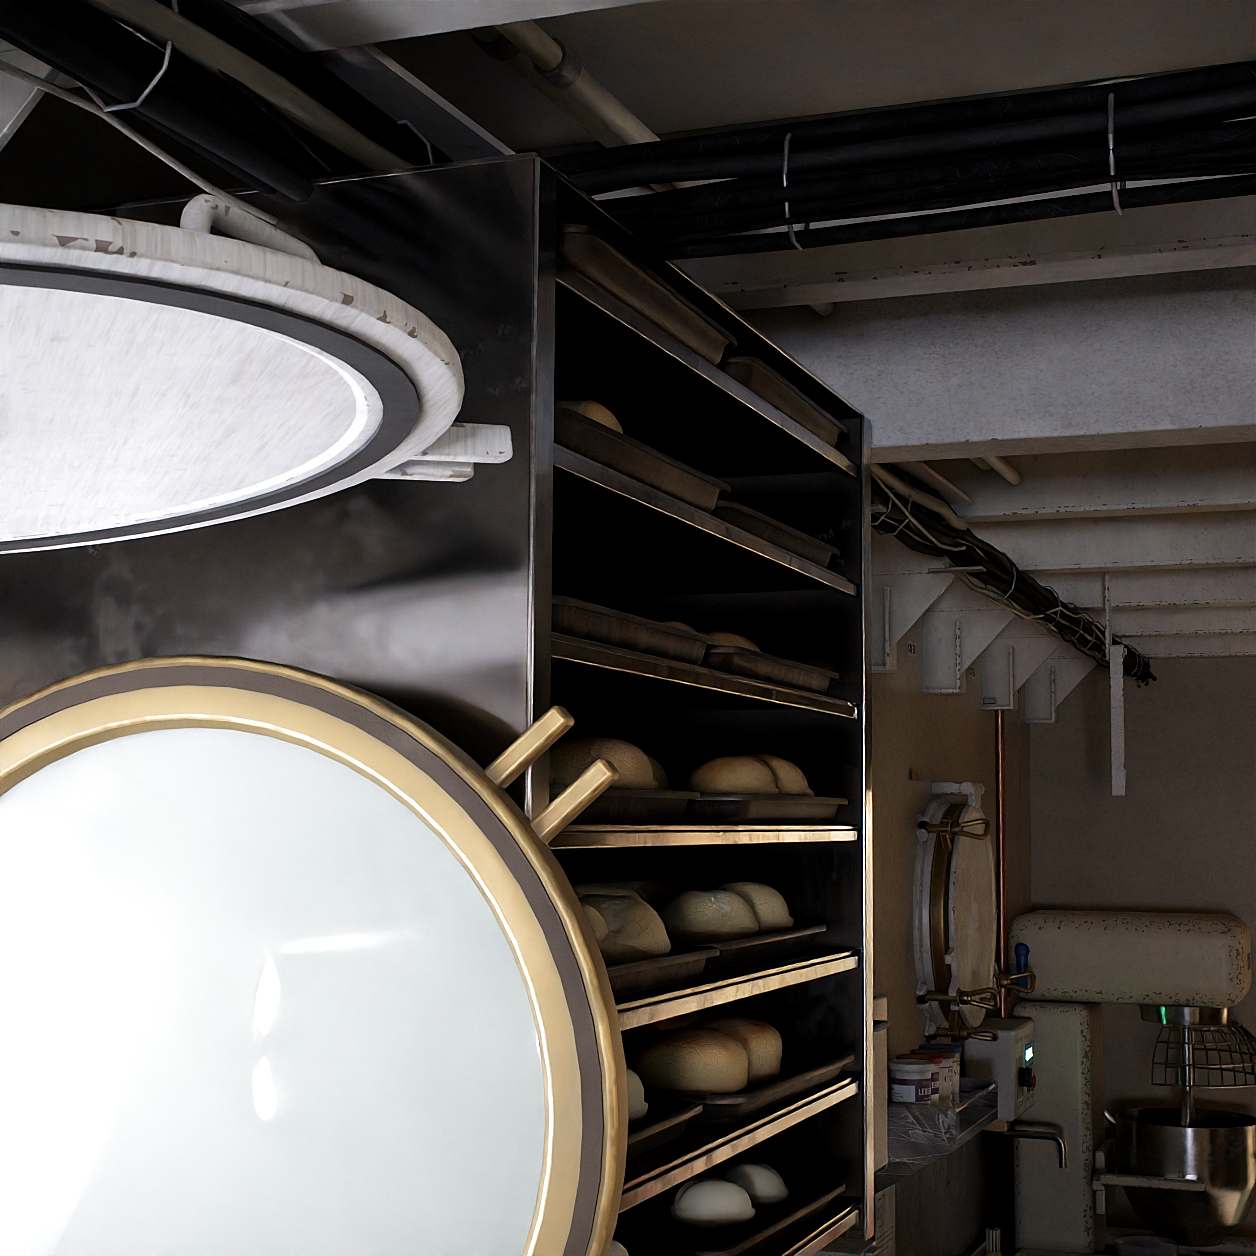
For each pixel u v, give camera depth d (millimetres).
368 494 1066
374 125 1148
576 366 1329
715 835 1305
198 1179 979
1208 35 1413
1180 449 2646
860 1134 1659
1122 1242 4633
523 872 942
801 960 1514
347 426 802
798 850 1701
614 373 1349
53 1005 1007
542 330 1042
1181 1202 4344
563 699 1597
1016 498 2718
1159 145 1069
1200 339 1672
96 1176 992
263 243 691
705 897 1501
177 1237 979
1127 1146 4438
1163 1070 4969
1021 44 1432
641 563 1546
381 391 742
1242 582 3776
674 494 1267
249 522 1091
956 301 1751
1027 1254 4406
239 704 987
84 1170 994
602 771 958
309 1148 967
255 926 985
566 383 1381
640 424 1521
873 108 1559
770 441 1585
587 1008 928
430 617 1046
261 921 984
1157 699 5059
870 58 1460
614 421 1218
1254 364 1655
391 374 721
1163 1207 4370
